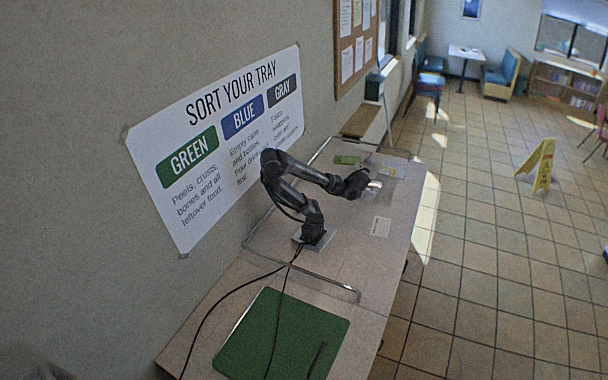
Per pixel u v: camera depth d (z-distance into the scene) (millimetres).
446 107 4435
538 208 2442
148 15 509
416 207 1229
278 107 1090
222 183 902
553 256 1979
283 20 956
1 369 349
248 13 784
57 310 473
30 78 345
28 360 409
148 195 651
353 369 735
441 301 1852
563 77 4224
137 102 557
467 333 1638
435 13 5069
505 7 4274
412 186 1345
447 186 2828
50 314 458
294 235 1140
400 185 1358
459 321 1714
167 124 647
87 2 386
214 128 802
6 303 368
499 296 1803
